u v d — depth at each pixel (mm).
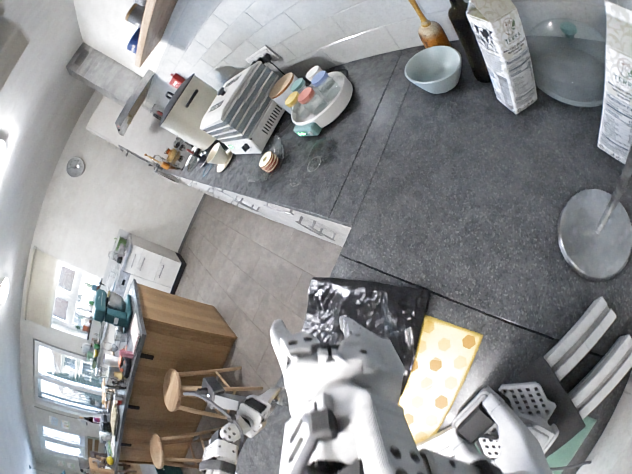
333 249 1822
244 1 729
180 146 2654
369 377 125
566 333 228
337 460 89
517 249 329
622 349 132
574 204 266
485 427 152
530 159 351
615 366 134
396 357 134
